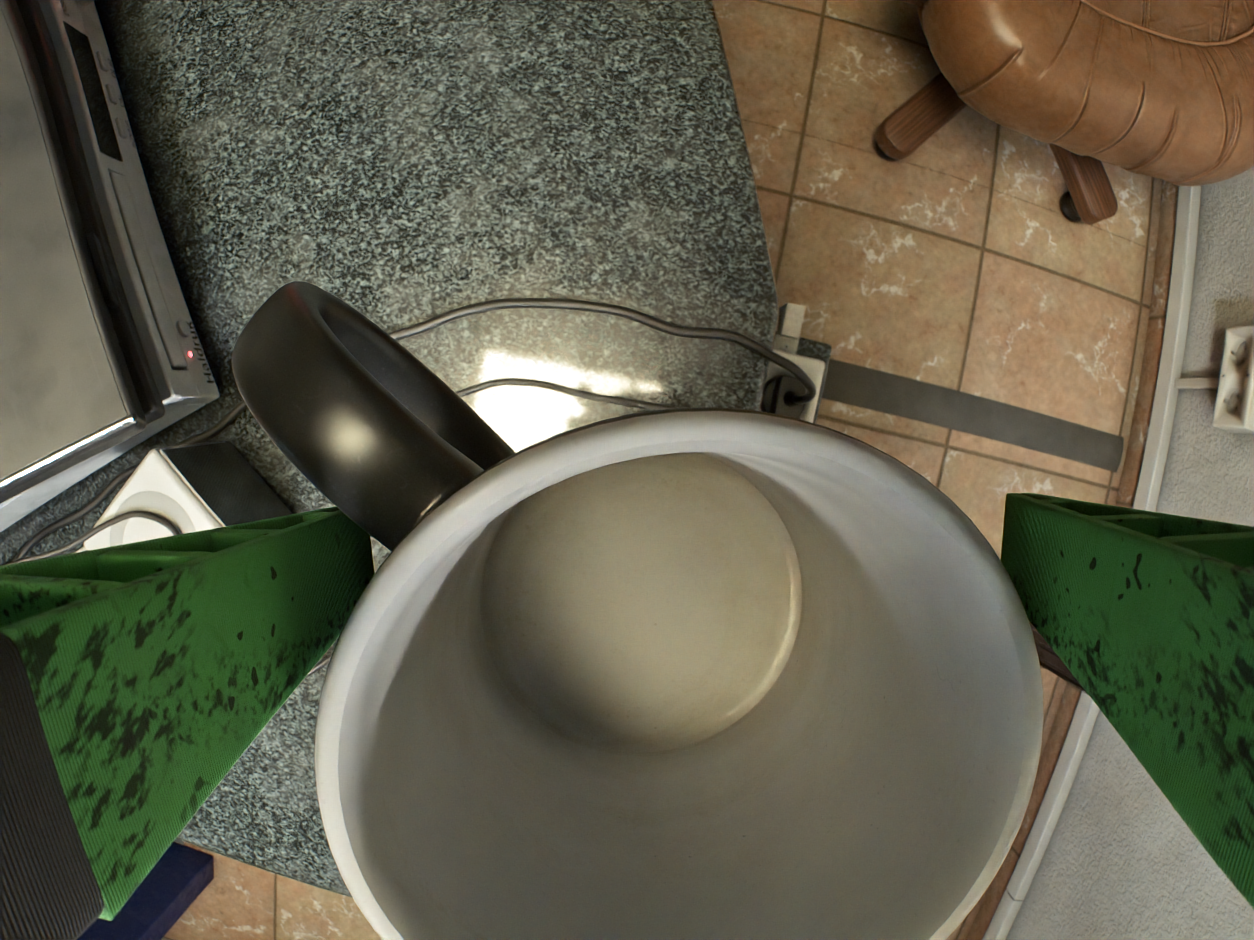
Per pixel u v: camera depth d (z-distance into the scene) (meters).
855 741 0.132
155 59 0.439
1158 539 0.063
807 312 1.168
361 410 0.094
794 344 0.628
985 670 0.093
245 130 0.445
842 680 0.144
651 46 0.437
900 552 0.104
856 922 0.102
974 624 0.092
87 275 0.322
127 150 0.422
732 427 0.080
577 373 0.458
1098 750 1.084
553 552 0.167
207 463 0.414
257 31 0.437
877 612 0.129
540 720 0.170
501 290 0.454
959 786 0.099
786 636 0.172
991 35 0.698
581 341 0.456
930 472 1.190
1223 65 0.674
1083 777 1.103
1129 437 1.176
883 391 1.173
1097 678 0.072
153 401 0.366
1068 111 0.721
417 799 0.105
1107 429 1.178
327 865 0.494
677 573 0.168
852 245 1.157
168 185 0.448
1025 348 1.168
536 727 0.166
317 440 0.094
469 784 0.126
